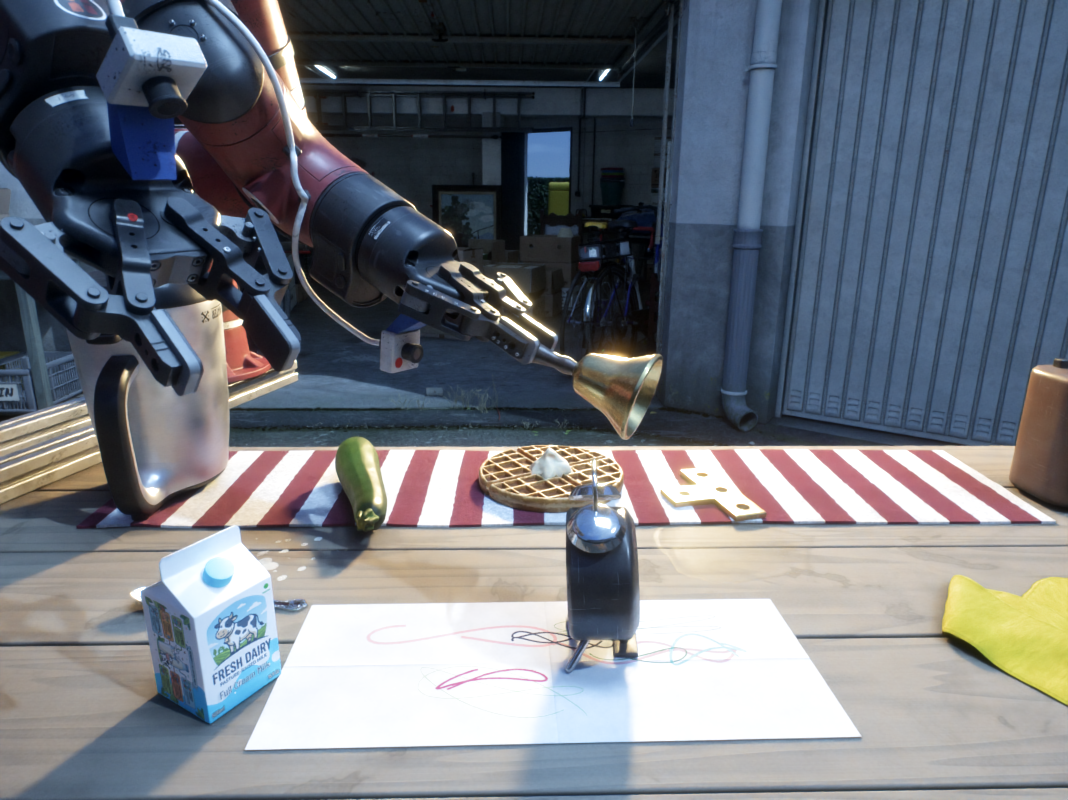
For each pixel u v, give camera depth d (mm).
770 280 3291
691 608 602
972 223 2940
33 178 348
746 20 3101
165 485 774
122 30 305
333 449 973
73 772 428
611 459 887
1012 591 633
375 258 567
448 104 7906
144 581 638
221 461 834
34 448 853
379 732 460
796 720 474
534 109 7944
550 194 11594
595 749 449
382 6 3710
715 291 3449
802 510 786
